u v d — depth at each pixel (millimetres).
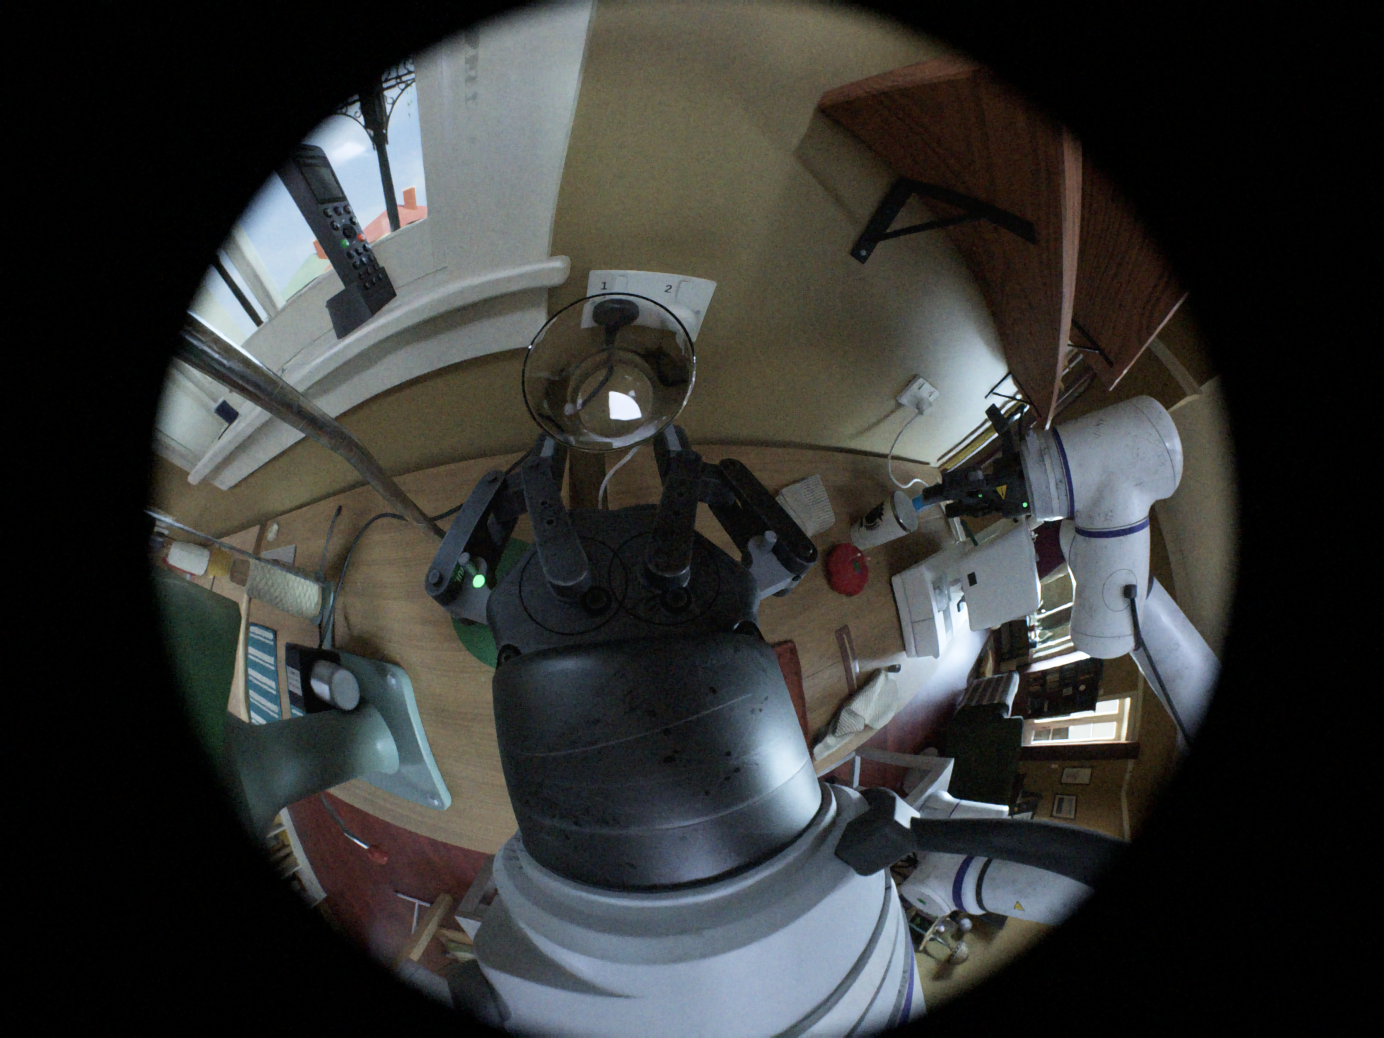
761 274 182
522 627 58
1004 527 279
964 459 676
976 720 727
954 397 375
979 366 263
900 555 458
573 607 66
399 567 204
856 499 475
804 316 235
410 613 191
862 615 375
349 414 110
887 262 138
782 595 104
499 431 297
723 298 210
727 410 382
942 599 334
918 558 477
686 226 126
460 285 88
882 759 576
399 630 174
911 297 176
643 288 179
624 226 116
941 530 565
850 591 354
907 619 368
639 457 379
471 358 173
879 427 481
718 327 245
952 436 555
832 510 442
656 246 143
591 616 65
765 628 328
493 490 85
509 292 121
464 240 58
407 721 113
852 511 458
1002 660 1579
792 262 166
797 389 357
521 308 152
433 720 145
